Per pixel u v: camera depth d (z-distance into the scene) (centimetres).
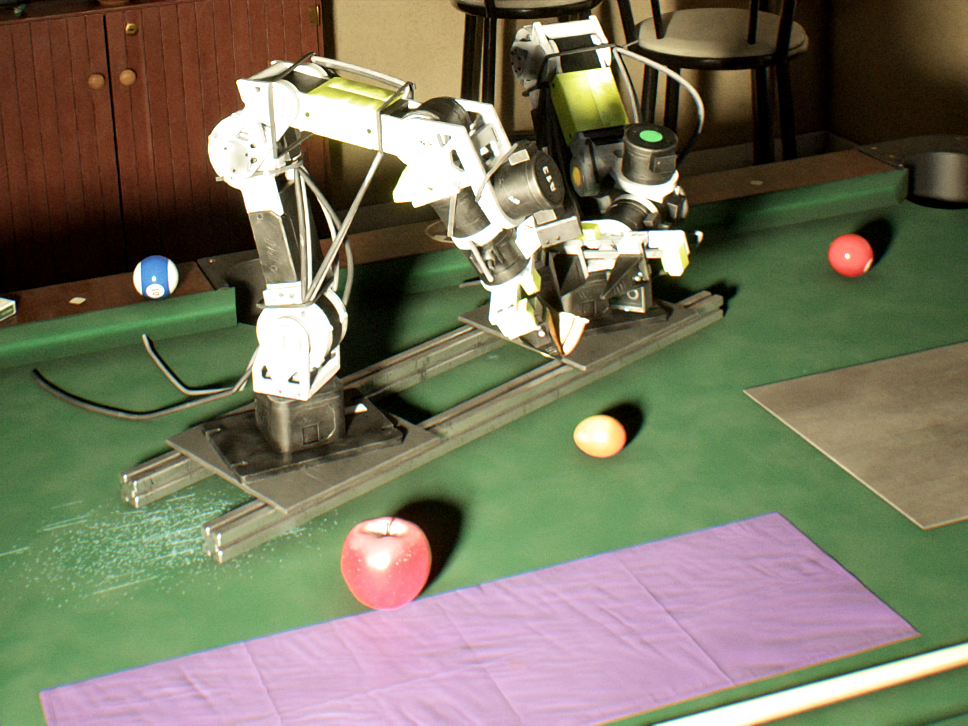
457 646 143.7
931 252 223.5
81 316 206.7
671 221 179.3
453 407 180.6
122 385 196.9
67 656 145.4
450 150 153.8
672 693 136.2
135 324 204.7
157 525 165.8
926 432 175.4
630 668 139.6
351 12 432.7
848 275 215.7
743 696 135.5
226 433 174.3
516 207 154.0
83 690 140.5
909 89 448.9
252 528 160.2
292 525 163.6
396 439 171.5
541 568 155.0
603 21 457.2
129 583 156.0
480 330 199.5
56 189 381.5
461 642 144.3
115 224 388.0
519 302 155.6
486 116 159.5
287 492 163.6
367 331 208.2
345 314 170.6
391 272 215.6
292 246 166.2
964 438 173.8
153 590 154.7
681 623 145.4
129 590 154.9
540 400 185.6
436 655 142.7
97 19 375.7
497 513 164.8
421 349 195.3
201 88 387.5
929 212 237.8
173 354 204.5
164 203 390.7
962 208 256.4
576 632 144.9
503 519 163.6
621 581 152.0
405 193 157.5
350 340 205.8
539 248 175.4
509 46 449.6
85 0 386.1
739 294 213.3
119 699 139.1
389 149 157.8
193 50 384.7
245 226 399.0
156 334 207.5
